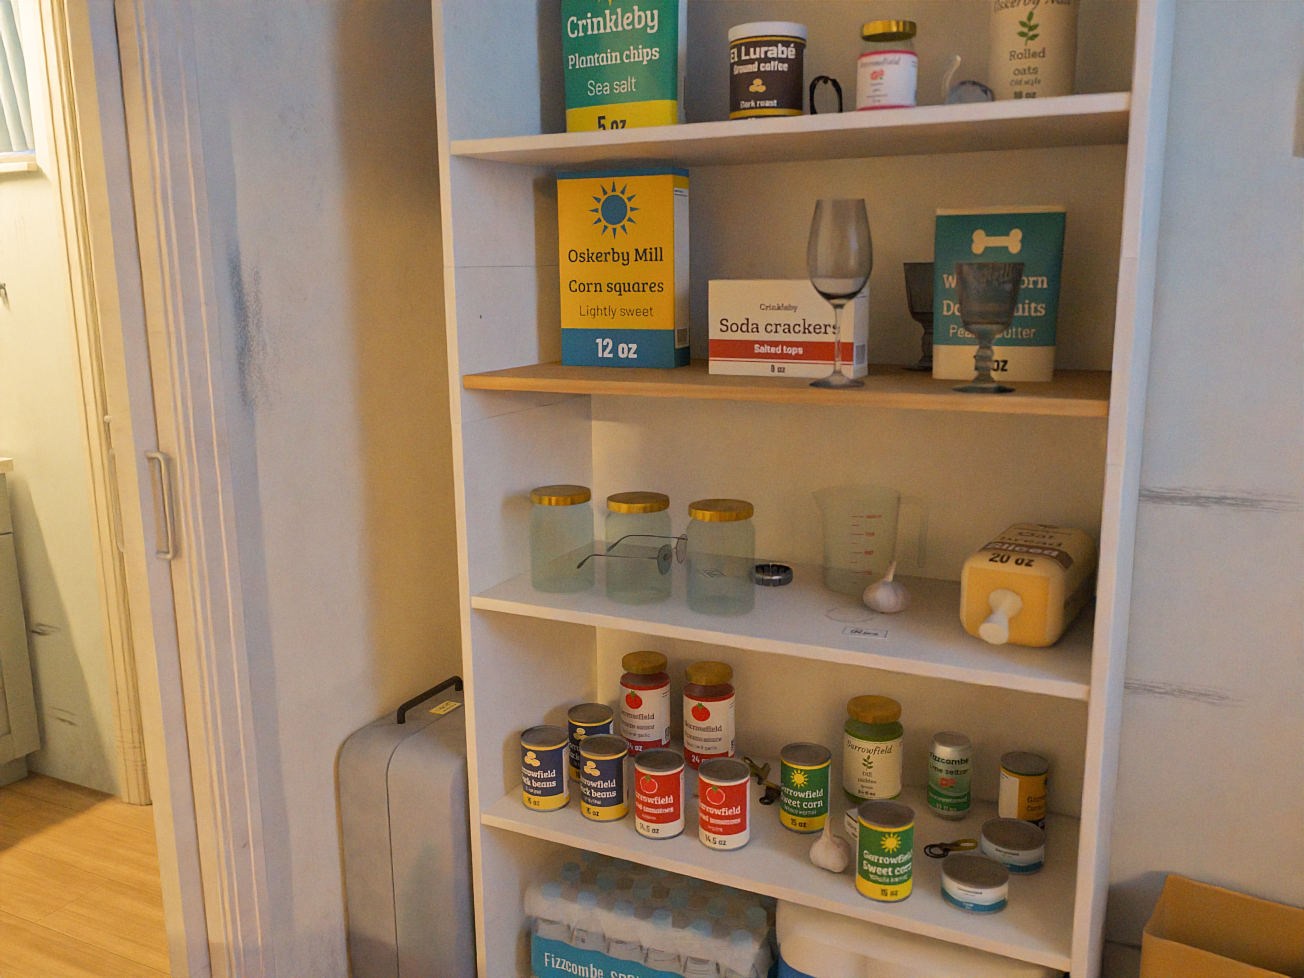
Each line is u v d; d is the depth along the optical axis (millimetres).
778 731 1895
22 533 2756
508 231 1675
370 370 1822
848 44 1637
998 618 1359
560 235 1688
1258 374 1496
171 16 1413
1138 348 1297
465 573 1652
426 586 2001
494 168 1630
